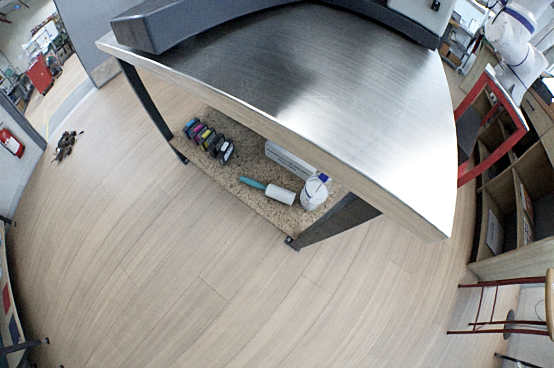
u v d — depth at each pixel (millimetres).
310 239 482
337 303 666
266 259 760
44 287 443
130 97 1260
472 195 905
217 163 747
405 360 453
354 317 629
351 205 223
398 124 142
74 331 381
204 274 717
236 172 730
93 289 591
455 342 397
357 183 129
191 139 802
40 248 584
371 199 131
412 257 745
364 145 129
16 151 546
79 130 1109
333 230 327
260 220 841
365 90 161
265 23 238
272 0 244
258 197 684
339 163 126
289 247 787
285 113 140
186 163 965
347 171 127
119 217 806
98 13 784
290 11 279
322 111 143
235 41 202
